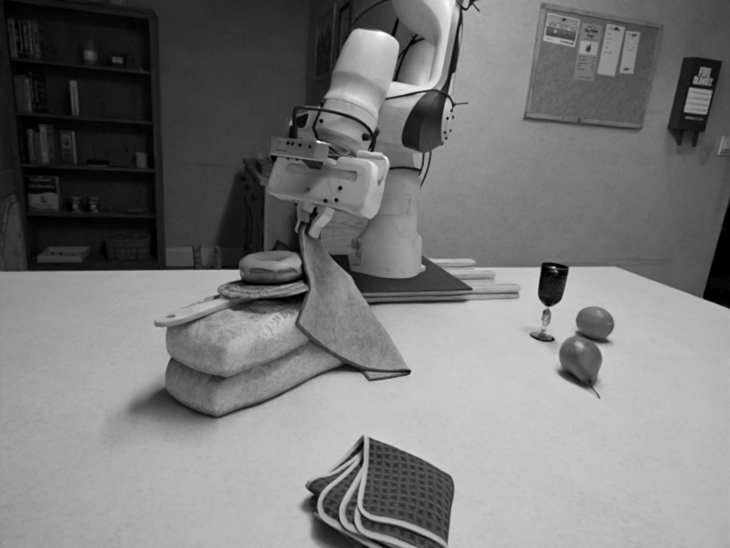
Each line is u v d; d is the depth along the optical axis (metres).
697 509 0.509
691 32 2.105
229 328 0.587
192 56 3.515
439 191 1.962
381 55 0.703
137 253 3.537
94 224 3.596
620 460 0.580
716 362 0.879
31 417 0.574
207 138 3.693
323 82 3.224
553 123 2.029
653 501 0.516
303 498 0.482
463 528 0.460
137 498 0.466
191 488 0.484
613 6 1.964
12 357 0.706
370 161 0.669
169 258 3.833
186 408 0.616
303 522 0.453
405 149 1.028
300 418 0.613
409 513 0.429
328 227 2.003
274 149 0.686
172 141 3.628
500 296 1.135
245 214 3.658
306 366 0.688
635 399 0.725
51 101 3.313
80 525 0.431
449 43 0.782
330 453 0.552
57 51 3.247
